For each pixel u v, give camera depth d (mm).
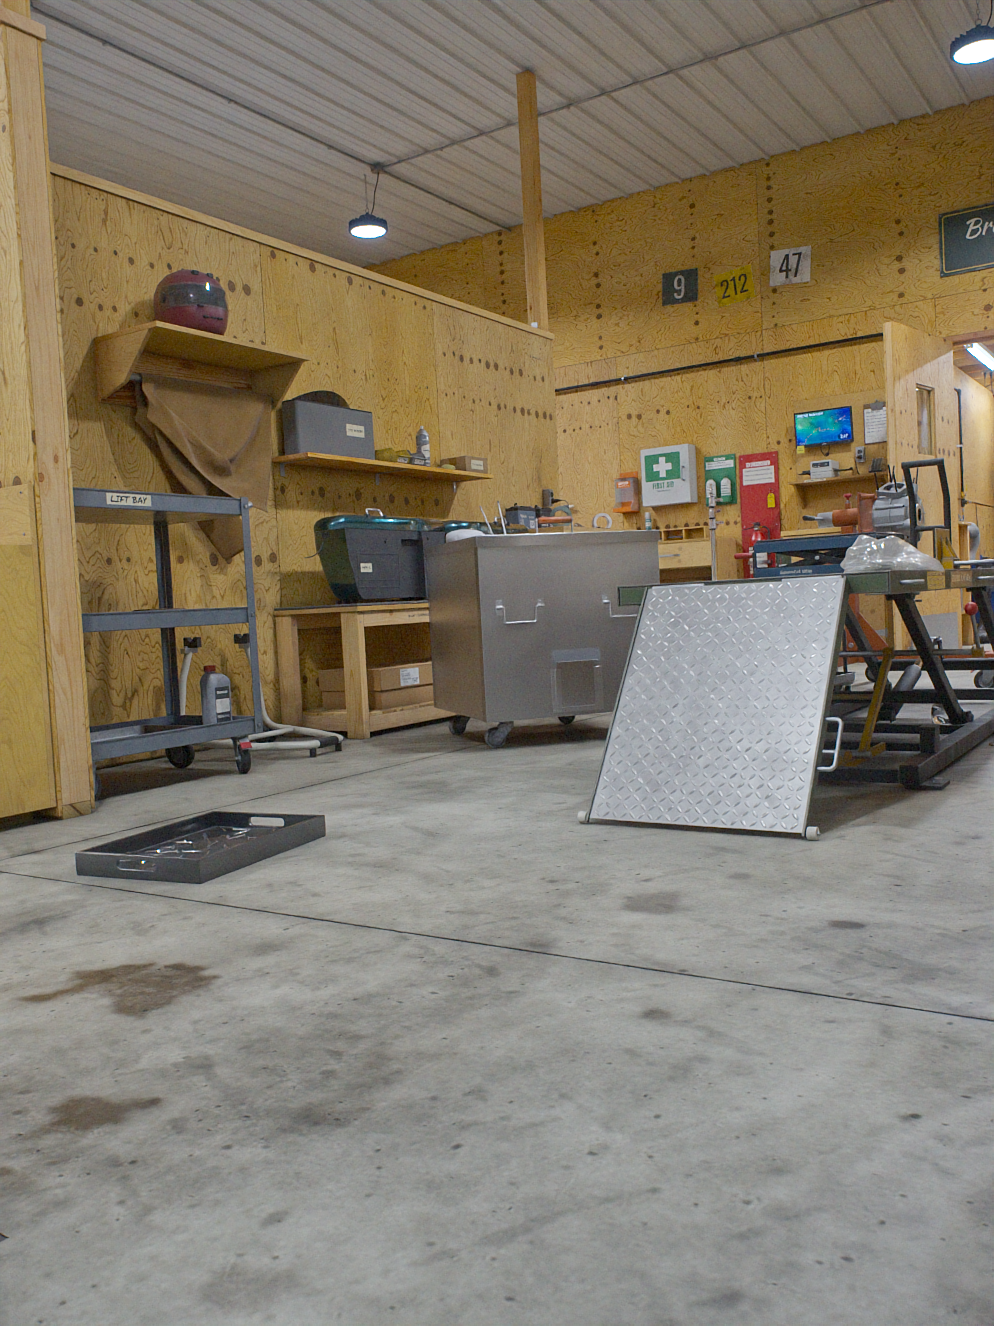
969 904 1785
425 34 6158
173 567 4292
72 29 5836
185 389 4168
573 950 1657
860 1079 1175
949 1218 911
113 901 2093
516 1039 1331
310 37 6088
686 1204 952
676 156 8061
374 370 5327
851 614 4319
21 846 2668
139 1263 907
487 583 3894
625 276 8836
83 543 3957
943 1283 827
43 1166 1079
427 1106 1165
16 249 2920
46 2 5646
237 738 3706
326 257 5038
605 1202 962
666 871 2101
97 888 2203
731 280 8361
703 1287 837
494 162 7989
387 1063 1281
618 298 8883
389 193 8453
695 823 2429
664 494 8631
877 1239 887
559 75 6722
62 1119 1180
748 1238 898
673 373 8671
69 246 3930
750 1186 976
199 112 6919
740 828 2371
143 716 4162
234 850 2291
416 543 4980
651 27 6210
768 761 2423
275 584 4750
